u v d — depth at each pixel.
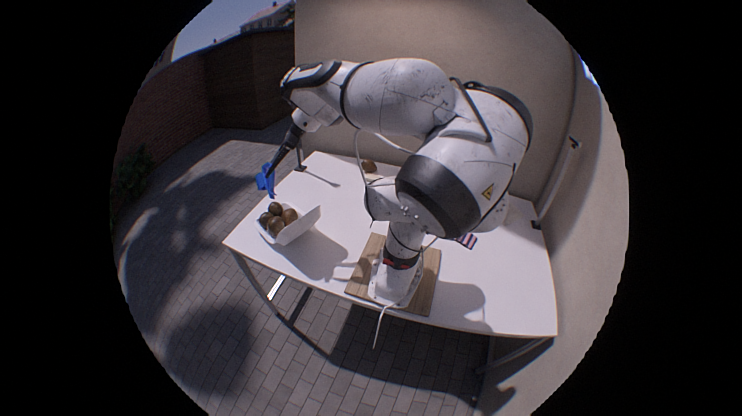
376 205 0.508
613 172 0.393
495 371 0.935
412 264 0.670
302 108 0.470
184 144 3.705
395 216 0.504
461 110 0.215
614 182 0.388
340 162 1.384
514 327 0.603
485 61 0.836
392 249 0.654
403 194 0.224
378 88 0.222
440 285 0.760
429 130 0.240
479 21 0.696
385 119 0.242
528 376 0.590
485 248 0.892
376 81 0.224
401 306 0.672
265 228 0.867
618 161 0.330
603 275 0.388
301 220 0.740
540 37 0.568
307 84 0.330
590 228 0.569
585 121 0.606
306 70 0.353
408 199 0.218
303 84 0.341
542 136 0.938
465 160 0.191
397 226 0.627
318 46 1.058
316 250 0.865
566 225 0.787
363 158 1.473
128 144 1.920
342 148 1.477
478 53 0.823
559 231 0.846
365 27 0.918
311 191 1.150
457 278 0.781
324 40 1.024
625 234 0.258
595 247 0.502
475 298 0.712
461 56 0.870
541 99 0.817
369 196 0.519
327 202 1.088
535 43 0.620
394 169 1.342
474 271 0.803
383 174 1.294
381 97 0.223
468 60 0.870
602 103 0.356
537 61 0.690
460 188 0.187
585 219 0.622
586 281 0.505
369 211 0.527
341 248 0.879
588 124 0.580
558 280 0.736
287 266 0.798
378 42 0.961
